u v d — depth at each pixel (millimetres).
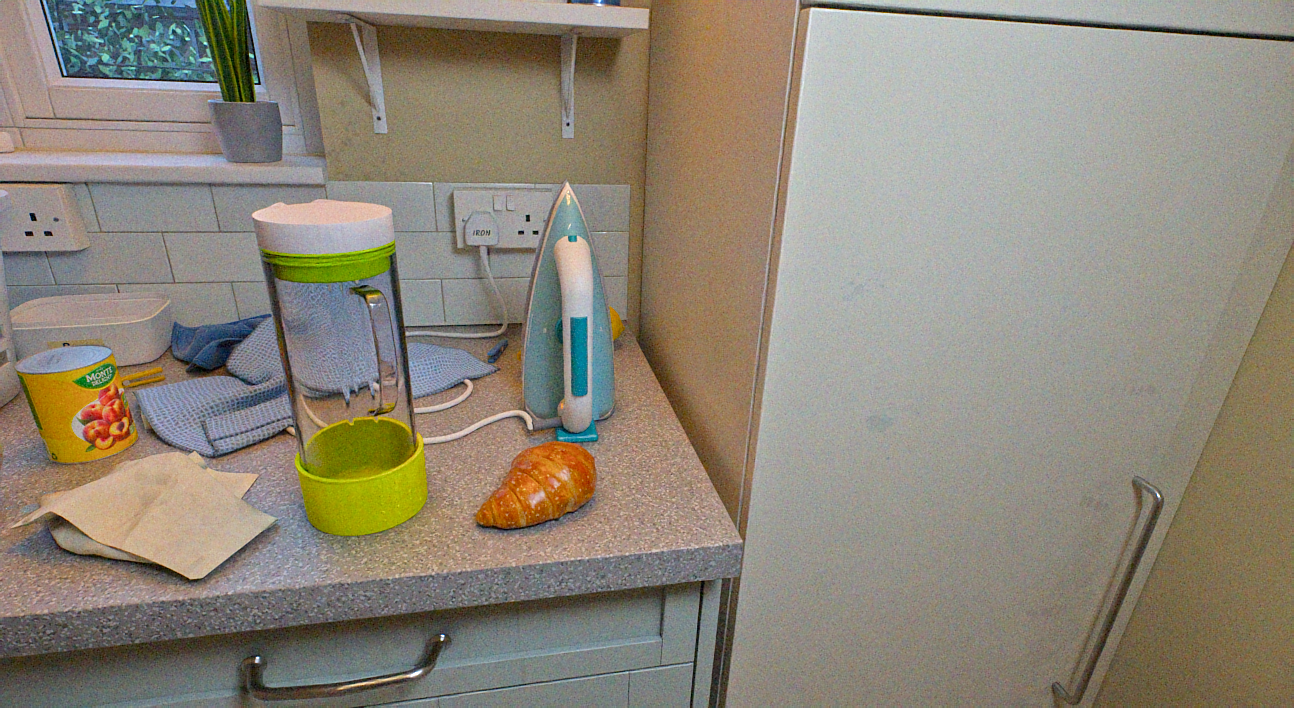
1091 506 752
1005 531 740
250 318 1010
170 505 564
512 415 799
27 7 942
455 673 643
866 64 503
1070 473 724
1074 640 847
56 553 548
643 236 1087
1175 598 827
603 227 1074
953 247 581
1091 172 579
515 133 997
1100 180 584
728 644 741
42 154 949
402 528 596
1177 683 830
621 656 679
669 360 947
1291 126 601
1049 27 520
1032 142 556
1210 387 744
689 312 830
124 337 876
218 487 593
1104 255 617
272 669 608
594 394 780
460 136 983
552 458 616
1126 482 747
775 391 604
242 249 979
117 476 567
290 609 530
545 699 682
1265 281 698
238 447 703
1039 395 670
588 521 617
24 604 495
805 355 595
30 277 938
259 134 938
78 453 668
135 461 615
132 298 962
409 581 542
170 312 994
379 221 511
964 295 604
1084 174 578
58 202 879
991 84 529
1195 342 683
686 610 671
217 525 558
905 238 568
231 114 915
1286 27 561
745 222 622
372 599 542
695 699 727
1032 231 591
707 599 671
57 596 504
